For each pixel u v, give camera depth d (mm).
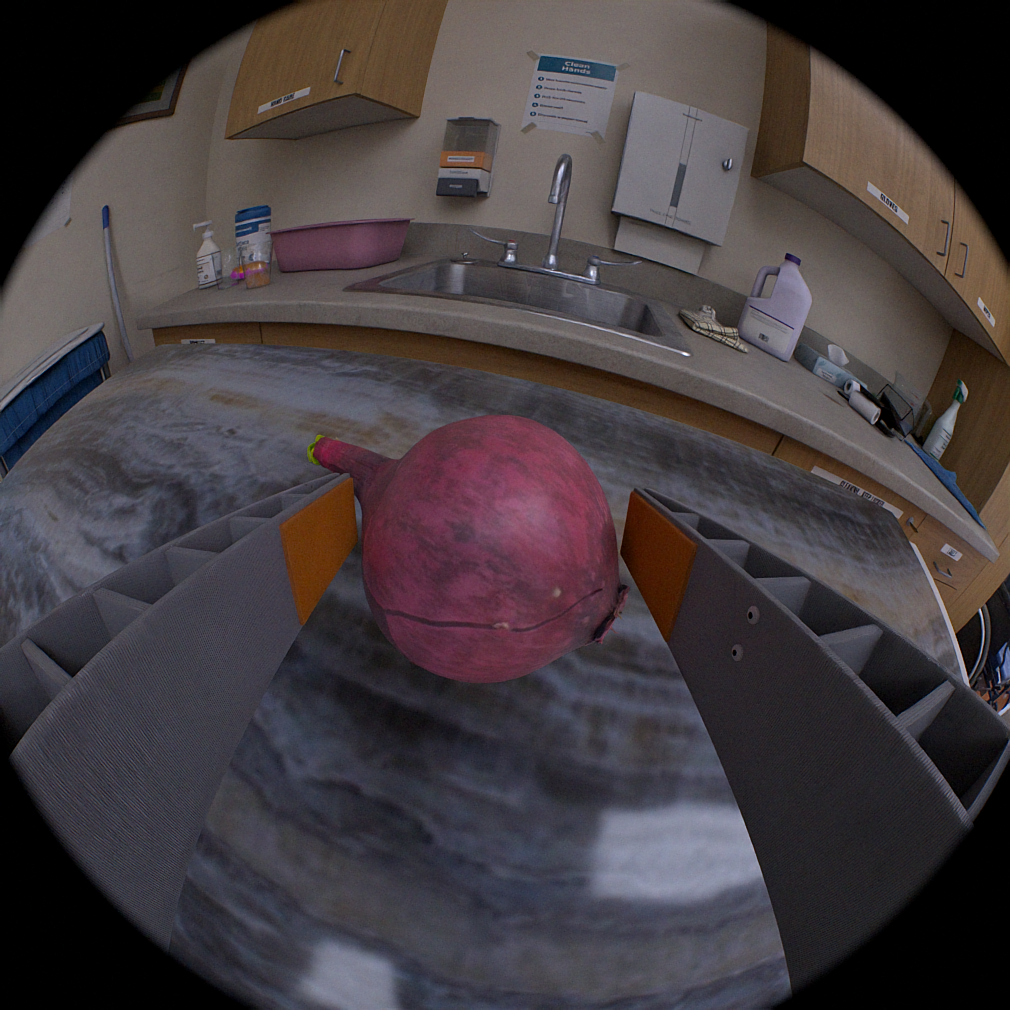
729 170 516
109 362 717
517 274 783
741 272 756
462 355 523
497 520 73
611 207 675
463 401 318
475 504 74
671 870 94
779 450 490
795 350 825
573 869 97
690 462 304
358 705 135
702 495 272
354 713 132
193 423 254
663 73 404
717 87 383
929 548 480
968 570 456
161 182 509
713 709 50
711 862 95
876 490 464
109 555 147
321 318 477
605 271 855
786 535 254
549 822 111
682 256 753
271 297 488
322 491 77
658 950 65
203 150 577
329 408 287
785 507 283
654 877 93
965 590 607
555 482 79
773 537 249
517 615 75
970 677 590
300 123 496
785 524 264
